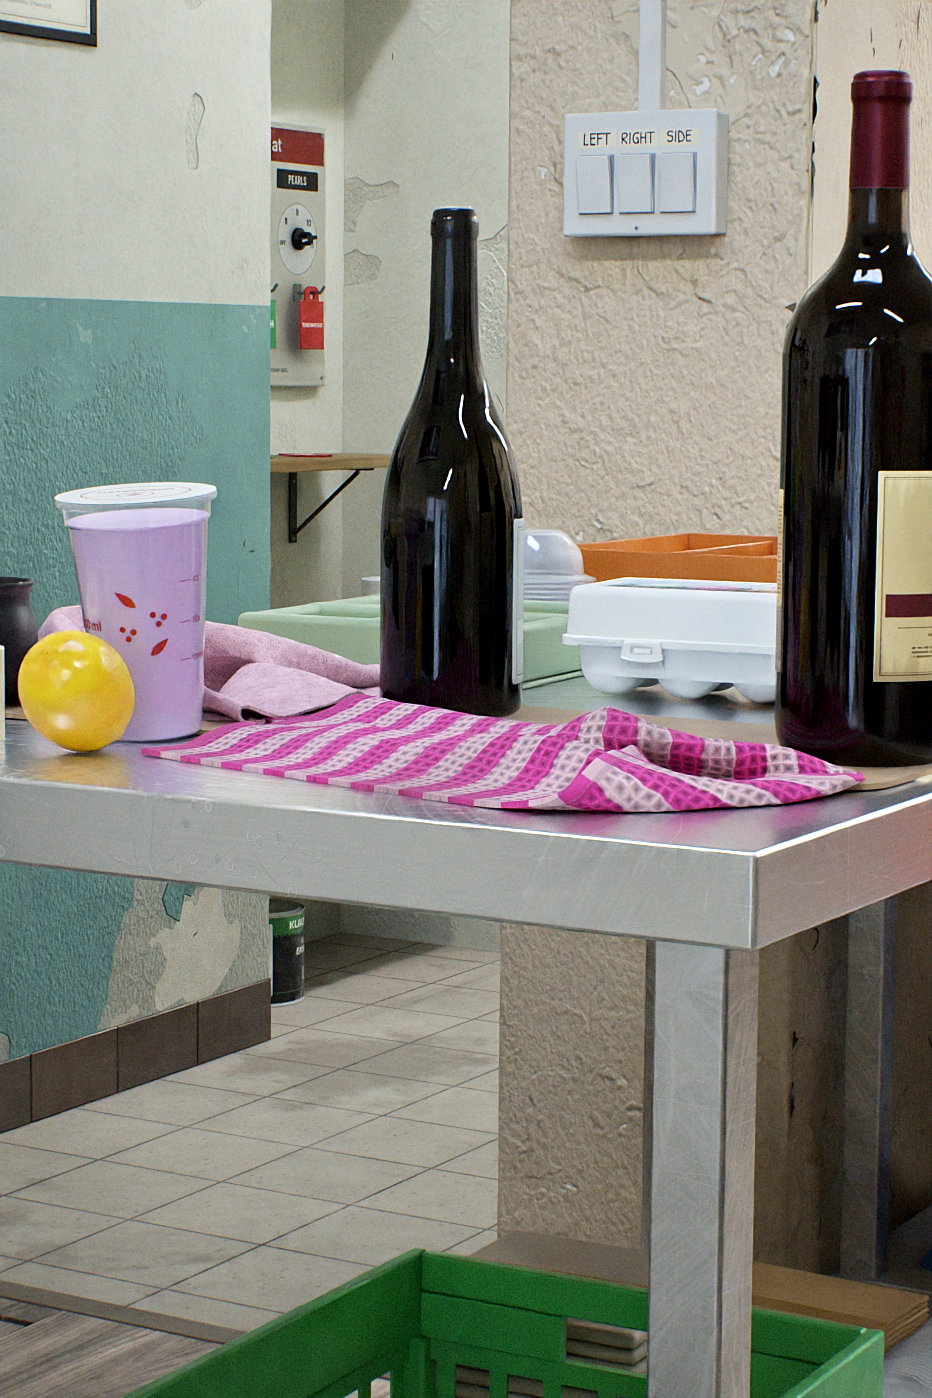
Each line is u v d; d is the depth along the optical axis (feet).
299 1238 11.807
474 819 4.480
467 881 4.451
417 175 17.312
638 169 9.180
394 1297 6.774
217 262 14.373
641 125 9.194
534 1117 9.860
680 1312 4.430
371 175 17.471
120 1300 11.012
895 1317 8.171
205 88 14.192
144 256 13.860
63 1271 11.354
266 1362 6.306
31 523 13.263
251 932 15.030
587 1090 9.747
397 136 17.355
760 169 9.119
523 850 4.396
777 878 4.273
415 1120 13.650
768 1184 9.443
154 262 13.931
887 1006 9.496
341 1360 6.583
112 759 5.107
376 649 6.312
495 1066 14.705
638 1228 9.700
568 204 9.349
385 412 17.580
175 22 13.948
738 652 5.912
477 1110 13.842
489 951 17.554
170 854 4.728
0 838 4.903
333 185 17.482
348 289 17.628
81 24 13.319
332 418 17.641
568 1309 6.684
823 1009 9.588
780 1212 9.437
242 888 4.664
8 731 5.473
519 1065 9.870
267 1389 6.317
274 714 5.545
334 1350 6.553
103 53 13.489
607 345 9.445
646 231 9.221
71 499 5.278
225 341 14.476
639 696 6.137
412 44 17.244
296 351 17.174
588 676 6.101
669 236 9.298
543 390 9.578
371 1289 6.679
